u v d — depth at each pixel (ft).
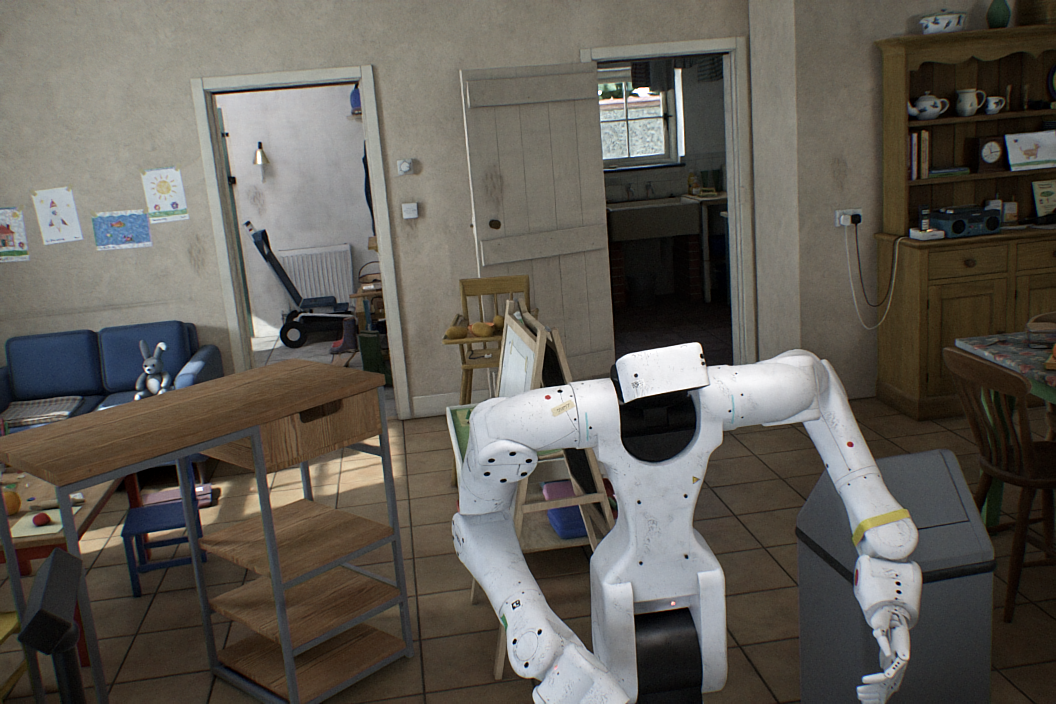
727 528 14.022
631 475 5.103
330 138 28.818
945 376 17.657
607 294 20.154
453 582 13.076
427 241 19.701
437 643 11.595
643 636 5.467
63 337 18.273
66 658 2.621
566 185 19.354
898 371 18.276
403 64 18.925
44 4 17.859
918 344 17.458
